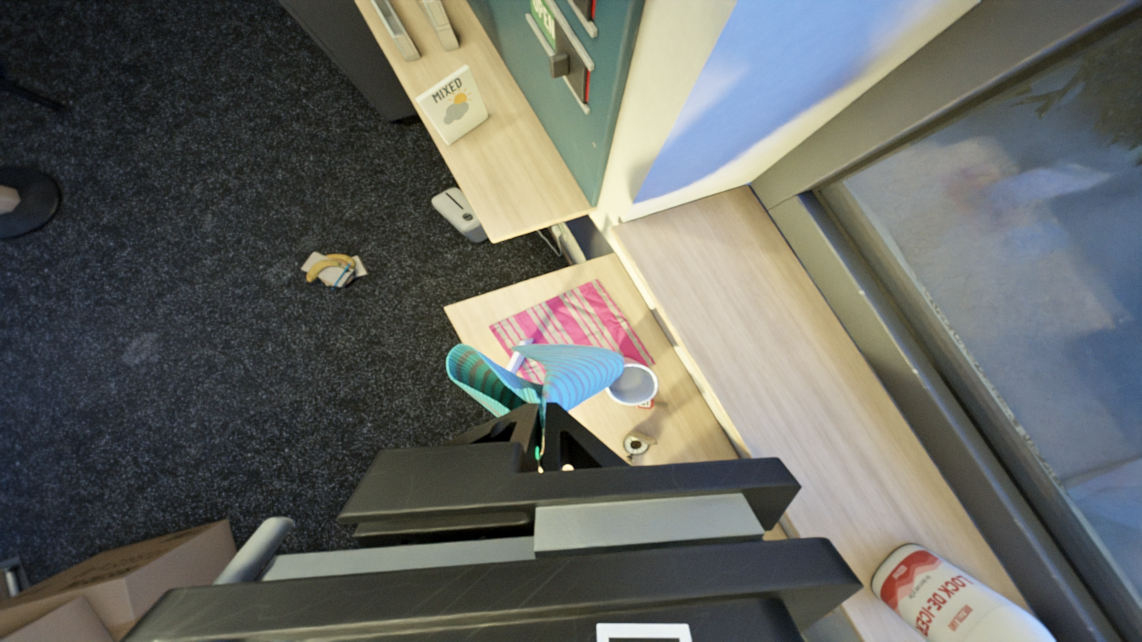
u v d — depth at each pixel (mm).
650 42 213
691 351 443
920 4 192
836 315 479
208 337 1347
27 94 1347
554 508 62
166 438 1293
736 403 436
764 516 71
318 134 1476
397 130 1492
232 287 1376
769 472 66
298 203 1432
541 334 568
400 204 1448
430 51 564
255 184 1436
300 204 1432
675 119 231
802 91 251
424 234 1435
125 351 1329
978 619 325
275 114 1481
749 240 466
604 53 248
